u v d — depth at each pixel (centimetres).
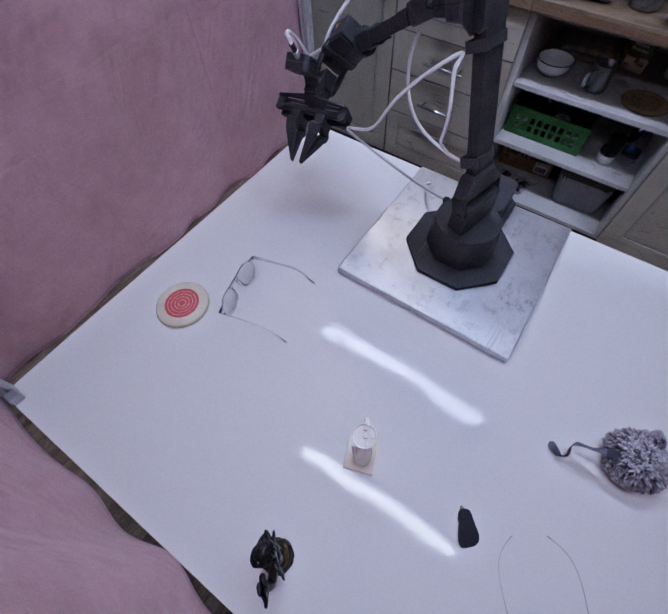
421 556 54.0
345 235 84.4
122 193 68.3
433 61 154.9
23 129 52.5
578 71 149.7
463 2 46.4
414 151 192.9
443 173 191.4
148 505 57.5
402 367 68.5
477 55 51.5
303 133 76.9
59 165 58.4
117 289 171.1
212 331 72.5
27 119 52.4
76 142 58.4
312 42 86.5
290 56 64.6
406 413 64.3
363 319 73.6
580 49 151.1
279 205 89.2
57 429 63.4
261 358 69.6
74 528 45.9
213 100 75.7
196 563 53.8
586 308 74.5
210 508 57.3
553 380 67.1
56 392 66.6
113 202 68.2
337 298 76.0
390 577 52.8
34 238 59.7
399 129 188.8
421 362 69.0
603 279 78.0
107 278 75.4
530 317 73.6
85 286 71.4
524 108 158.3
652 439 56.6
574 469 59.7
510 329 70.3
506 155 190.4
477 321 71.2
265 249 82.5
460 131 169.9
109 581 37.0
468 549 54.4
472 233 71.4
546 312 74.1
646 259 162.5
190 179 79.8
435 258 77.2
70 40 50.9
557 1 118.8
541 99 171.1
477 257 73.4
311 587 52.3
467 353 69.8
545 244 80.5
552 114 165.5
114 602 35.5
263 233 84.8
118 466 60.4
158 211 76.1
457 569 53.2
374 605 51.3
